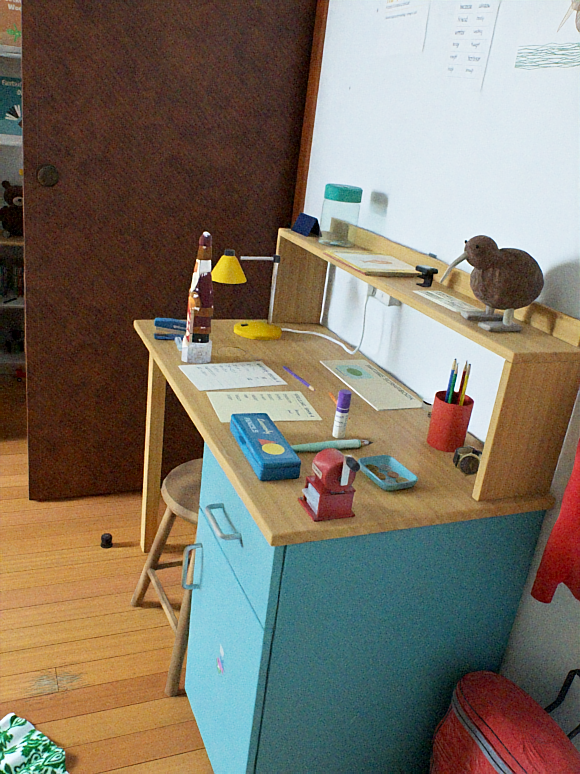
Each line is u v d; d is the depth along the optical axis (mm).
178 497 1642
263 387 1578
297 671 1189
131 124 2012
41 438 2268
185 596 1631
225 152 2142
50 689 1634
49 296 2109
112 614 1893
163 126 2047
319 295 2072
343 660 1221
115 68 1942
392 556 1169
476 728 1194
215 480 1339
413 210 1654
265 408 1468
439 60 1538
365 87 1835
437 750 1281
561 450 1255
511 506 1214
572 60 1193
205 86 2048
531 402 1165
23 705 1583
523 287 1185
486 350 1433
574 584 1149
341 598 1162
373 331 1846
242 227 2252
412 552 1183
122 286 2180
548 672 1303
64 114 1938
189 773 1474
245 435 1263
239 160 2167
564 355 1153
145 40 1943
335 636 1191
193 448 2491
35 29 1836
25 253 2037
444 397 1408
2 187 3263
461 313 1285
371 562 1156
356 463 1029
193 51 2000
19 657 1713
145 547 2152
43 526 2226
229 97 2085
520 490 1237
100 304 2175
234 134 2131
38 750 1470
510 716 1166
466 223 1476
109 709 1602
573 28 1188
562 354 1150
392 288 1433
